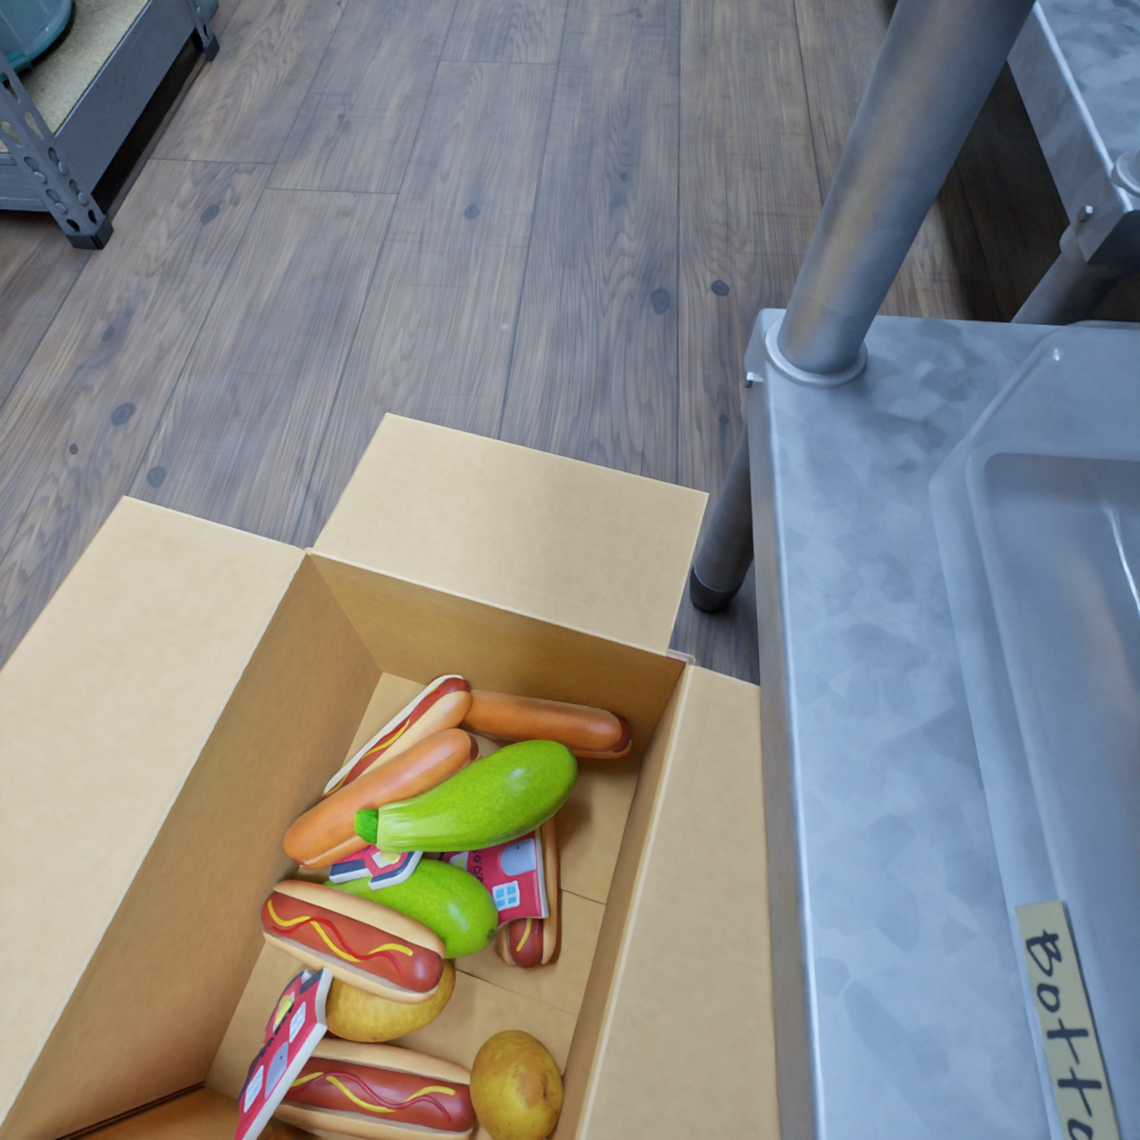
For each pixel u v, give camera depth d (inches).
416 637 19.41
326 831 18.85
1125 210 16.86
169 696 14.64
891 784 10.65
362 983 16.78
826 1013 9.29
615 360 30.48
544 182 36.39
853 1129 8.72
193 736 14.30
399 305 32.33
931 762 10.79
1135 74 19.39
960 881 10.00
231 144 38.53
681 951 12.38
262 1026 19.00
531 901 18.45
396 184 36.56
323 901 18.07
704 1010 11.98
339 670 20.15
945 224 34.30
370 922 17.19
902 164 10.47
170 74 41.98
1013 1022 9.21
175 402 29.87
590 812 21.46
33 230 35.41
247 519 27.03
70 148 32.24
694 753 13.98
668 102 39.60
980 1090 8.88
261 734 16.62
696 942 12.45
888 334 14.98
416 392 29.85
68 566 26.21
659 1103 11.38
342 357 30.88
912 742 10.93
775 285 32.50
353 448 28.52
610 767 22.08
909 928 9.74
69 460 28.54
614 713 19.65
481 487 17.08
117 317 32.36
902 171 10.56
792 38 42.54
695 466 27.79
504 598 15.81
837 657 11.61
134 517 16.50
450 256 33.83
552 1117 15.54
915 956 9.58
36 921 12.69
